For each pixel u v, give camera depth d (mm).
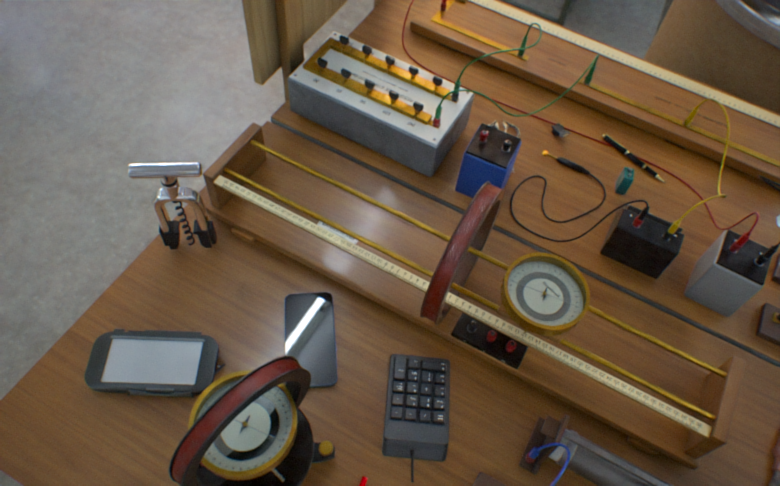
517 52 1241
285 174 1030
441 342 923
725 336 973
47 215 1907
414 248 974
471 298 935
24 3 2407
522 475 829
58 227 1888
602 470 781
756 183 1151
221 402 612
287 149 1095
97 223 1907
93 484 777
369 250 965
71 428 811
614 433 871
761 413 907
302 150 1097
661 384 887
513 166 1121
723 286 943
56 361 857
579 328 924
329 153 1099
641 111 1184
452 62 1255
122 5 2451
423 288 855
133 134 2107
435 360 895
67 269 1815
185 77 2271
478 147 998
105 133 2099
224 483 747
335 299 945
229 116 2188
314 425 841
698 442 804
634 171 1140
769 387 931
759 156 1145
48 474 779
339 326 922
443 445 820
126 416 825
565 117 1199
